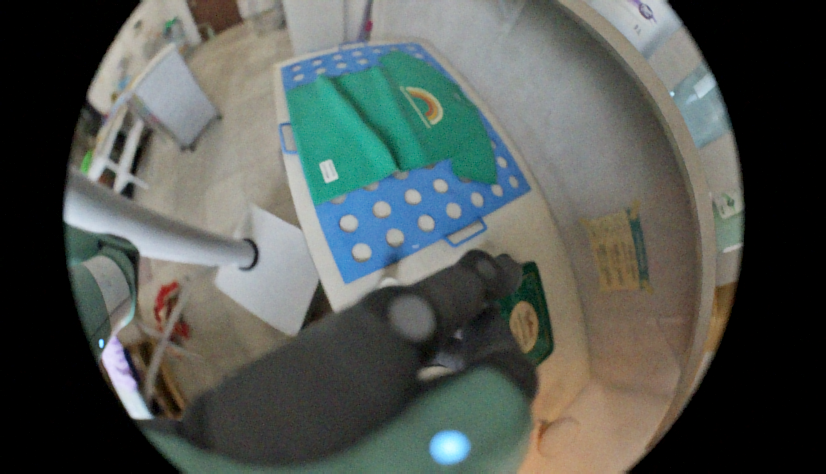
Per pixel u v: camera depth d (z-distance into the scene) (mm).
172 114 639
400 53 474
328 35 1200
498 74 405
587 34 149
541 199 428
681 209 104
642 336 179
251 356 796
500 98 443
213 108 997
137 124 580
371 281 312
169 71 406
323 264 304
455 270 70
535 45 266
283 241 768
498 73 403
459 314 57
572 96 263
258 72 1339
